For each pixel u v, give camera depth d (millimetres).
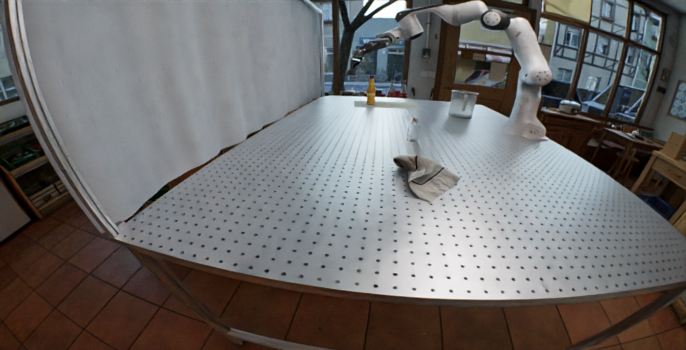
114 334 777
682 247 239
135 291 1036
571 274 267
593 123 1984
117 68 359
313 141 827
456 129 985
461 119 1177
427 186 529
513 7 1847
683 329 414
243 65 791
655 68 1599
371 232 394
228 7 617
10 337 539
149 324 868
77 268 1113
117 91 374
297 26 1210
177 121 554
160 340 801
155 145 509
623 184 1894
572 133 2123
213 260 334
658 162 903
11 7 112
